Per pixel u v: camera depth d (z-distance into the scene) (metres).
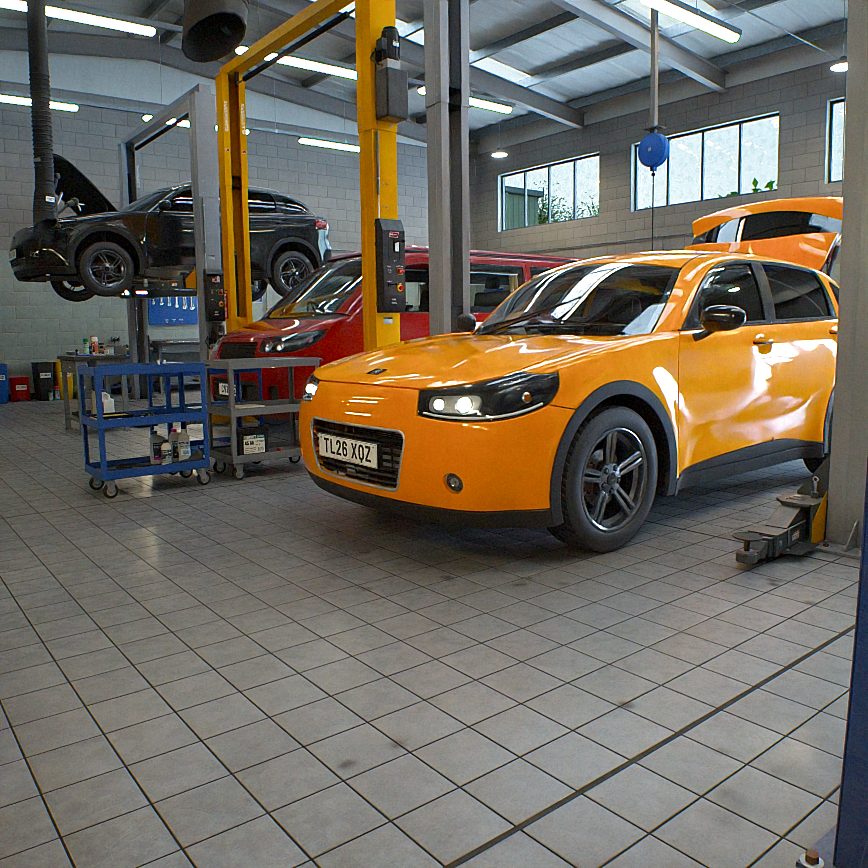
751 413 4.270
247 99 14.422
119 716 2.091
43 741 1.955
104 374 4.754
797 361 4.539
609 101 14.865
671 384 3.729
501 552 3.615
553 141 16.106
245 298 9.040
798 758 1.831
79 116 12.603
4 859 1.497
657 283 6.111
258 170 14.715
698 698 2.153
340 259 8.697
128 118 13.103
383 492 3.498
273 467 5.950
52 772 1.813
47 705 2.151
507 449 3.142
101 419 4.773
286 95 14.802
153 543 3.838
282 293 10.939
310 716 2.091
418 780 1.783
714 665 2.363
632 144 14.587
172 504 4.709
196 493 5.026
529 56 13.289
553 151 16.135
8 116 11.937
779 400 4.457
